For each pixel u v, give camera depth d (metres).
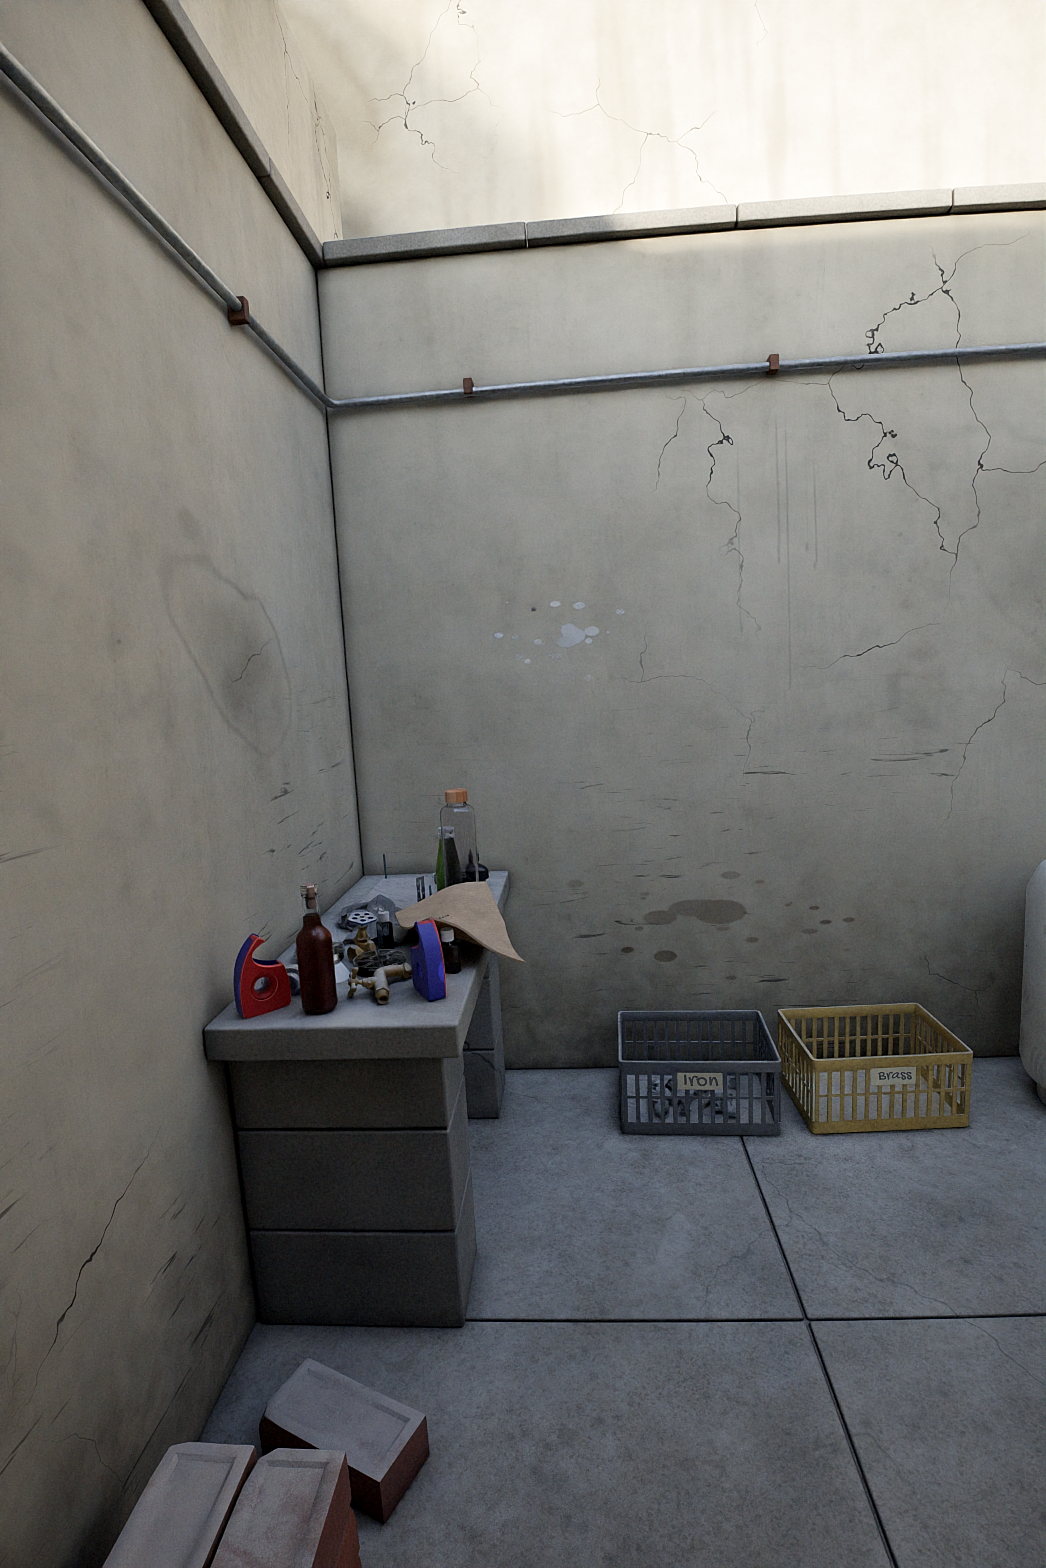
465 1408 1.214
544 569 2.097
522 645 2.128
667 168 3.019
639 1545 0.996
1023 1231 1.517
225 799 1.392
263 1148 1.348
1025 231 1.901
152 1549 0.822
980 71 2.891
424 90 3.038
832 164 2.975
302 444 1.885
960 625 2.042
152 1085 1.110
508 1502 1.063
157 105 1.225
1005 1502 1.013
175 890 1.203
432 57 3.019
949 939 2.158
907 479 2.002
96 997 0.992
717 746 2.129
